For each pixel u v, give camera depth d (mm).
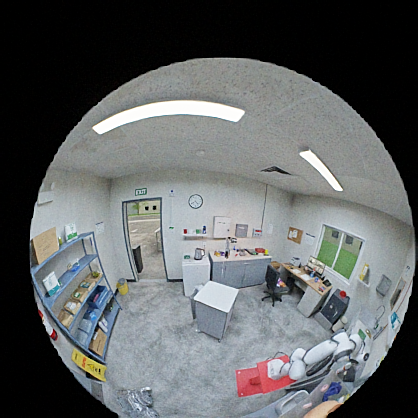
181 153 1118
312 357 287
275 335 1513
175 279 2728
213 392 621
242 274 2549
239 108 307
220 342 1423
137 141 556
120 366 510
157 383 560
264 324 1772
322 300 1697
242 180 2256
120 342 888
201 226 2427
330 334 1162
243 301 2369
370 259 780
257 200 2552
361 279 868
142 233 7035
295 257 2704
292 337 1404
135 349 922
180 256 2544
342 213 1389
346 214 1291
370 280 730
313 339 1225
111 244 1788
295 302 2282
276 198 2671
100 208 1227
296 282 2848
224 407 393
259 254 2692
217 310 1170
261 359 1111
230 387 705
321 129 226
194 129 609
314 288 1675
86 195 722
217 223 2352
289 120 313
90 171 549
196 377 817
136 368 635
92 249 1111
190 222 2321
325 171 728
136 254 2570
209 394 585
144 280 2552
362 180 366
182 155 1187
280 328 1644
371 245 755
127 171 1276
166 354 1054
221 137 769
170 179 1833
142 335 1211
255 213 2675
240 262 2397
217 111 344
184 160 1382
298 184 1744
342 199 1291
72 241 465
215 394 592
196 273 2132
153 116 293
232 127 582
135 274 2379
